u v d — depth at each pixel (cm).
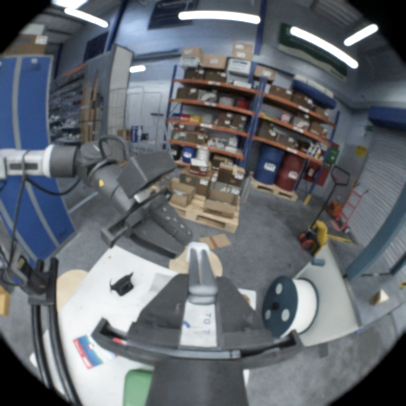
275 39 181.0
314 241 155.8
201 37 222.8
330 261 56.9
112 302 30.8
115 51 108.6
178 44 242.9
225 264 133.5
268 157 279.5
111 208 172.3
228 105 246.4
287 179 288.0
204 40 227.5
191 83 251.4
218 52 231.6
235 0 124.6
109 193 18.1
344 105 206.6
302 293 53.6
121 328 24.8
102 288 33.5
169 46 248.8
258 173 308.6
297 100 203.2
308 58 178.2
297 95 197.9
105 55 133.1
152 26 206.5
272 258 145.7
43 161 12.9
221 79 223.0
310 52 164.8
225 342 5.7
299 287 57.8
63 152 15.2
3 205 33.8
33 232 62.8
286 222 214.3
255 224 198.1
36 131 50.9
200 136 286.8
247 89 211.9
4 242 9.7
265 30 172.2
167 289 11.0
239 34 198.9
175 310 8.8
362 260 33.4
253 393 26.8
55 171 14.9
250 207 236.8
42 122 53.2
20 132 37.2
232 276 121.9
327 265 58.1
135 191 14.8
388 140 97.9
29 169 11.6
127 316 28.7
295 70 205.7
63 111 192.3
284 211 245.2
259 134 255.8
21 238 49.5
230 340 5.9
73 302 24.9
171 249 17.7
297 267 134.4
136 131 172.0
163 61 277.1
